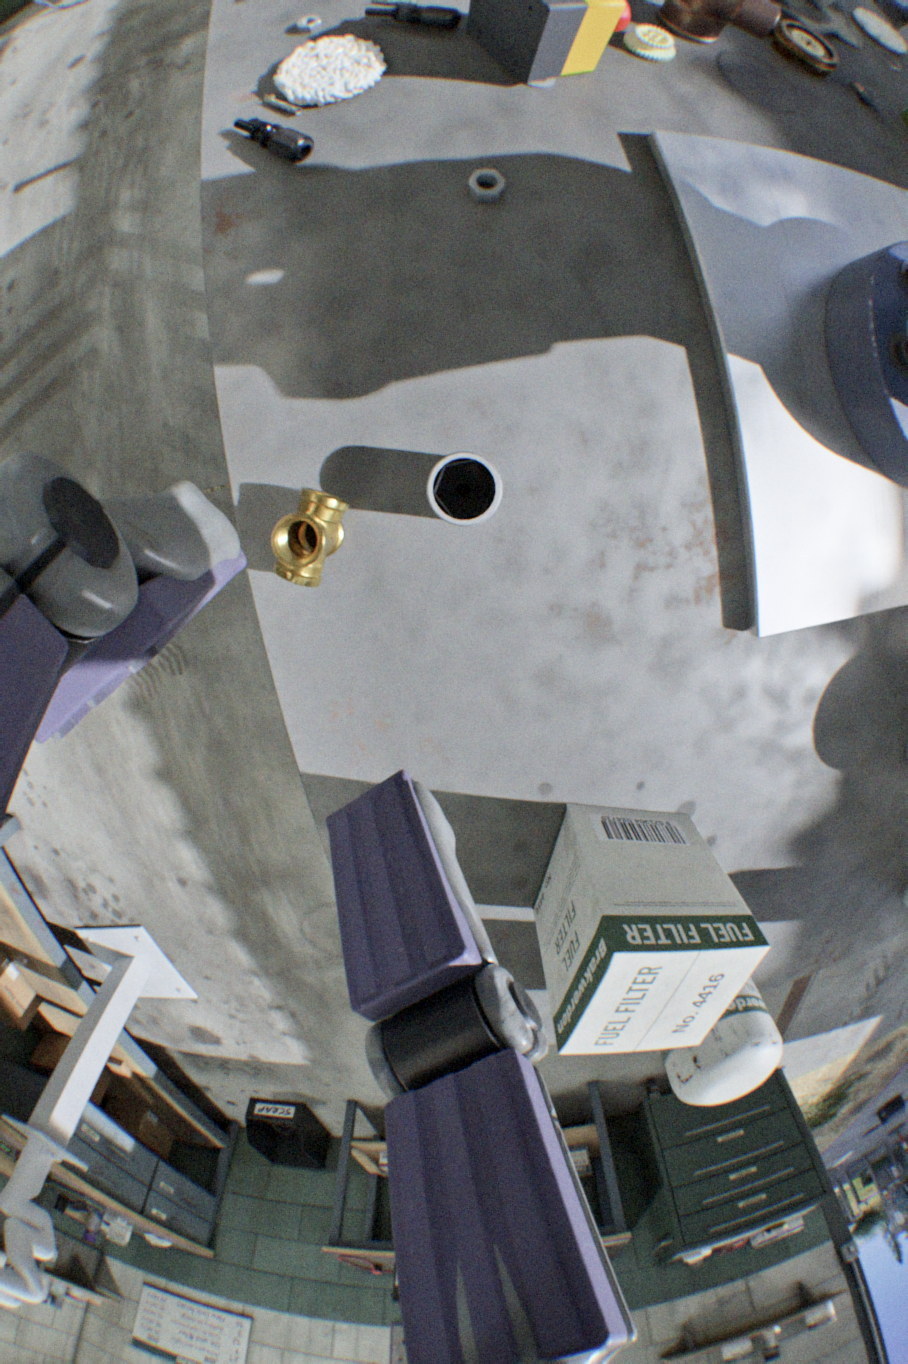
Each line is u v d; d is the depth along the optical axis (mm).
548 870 345
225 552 52
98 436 985
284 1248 1363
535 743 321
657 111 182
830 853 363
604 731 319
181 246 838
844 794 343
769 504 258
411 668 305
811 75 141
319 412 256
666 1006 231
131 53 517
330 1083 1814
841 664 306
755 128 178
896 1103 2598
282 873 1387
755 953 220
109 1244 1111
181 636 1156
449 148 200
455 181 209
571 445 264
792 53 127
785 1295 718
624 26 130
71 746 1256
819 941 404
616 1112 1973
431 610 293
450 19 143
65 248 791
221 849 1362
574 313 238
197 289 883
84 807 1326
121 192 753
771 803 342
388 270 229
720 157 183
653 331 240
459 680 307
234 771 1276
